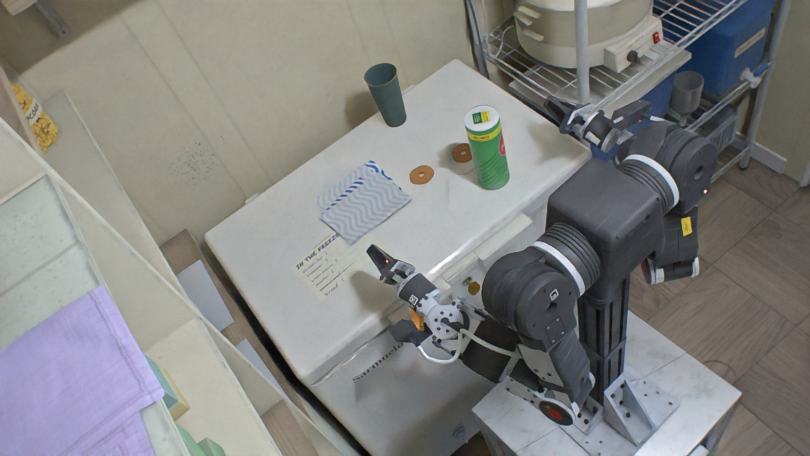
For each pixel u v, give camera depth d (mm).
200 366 762
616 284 930
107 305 471
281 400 1027
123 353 443
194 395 741
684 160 911
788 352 1912
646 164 921
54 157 1060
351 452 1458
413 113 1512
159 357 783
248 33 1338
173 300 773
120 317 463
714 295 2066
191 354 774
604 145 1196
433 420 1667
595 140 1203
